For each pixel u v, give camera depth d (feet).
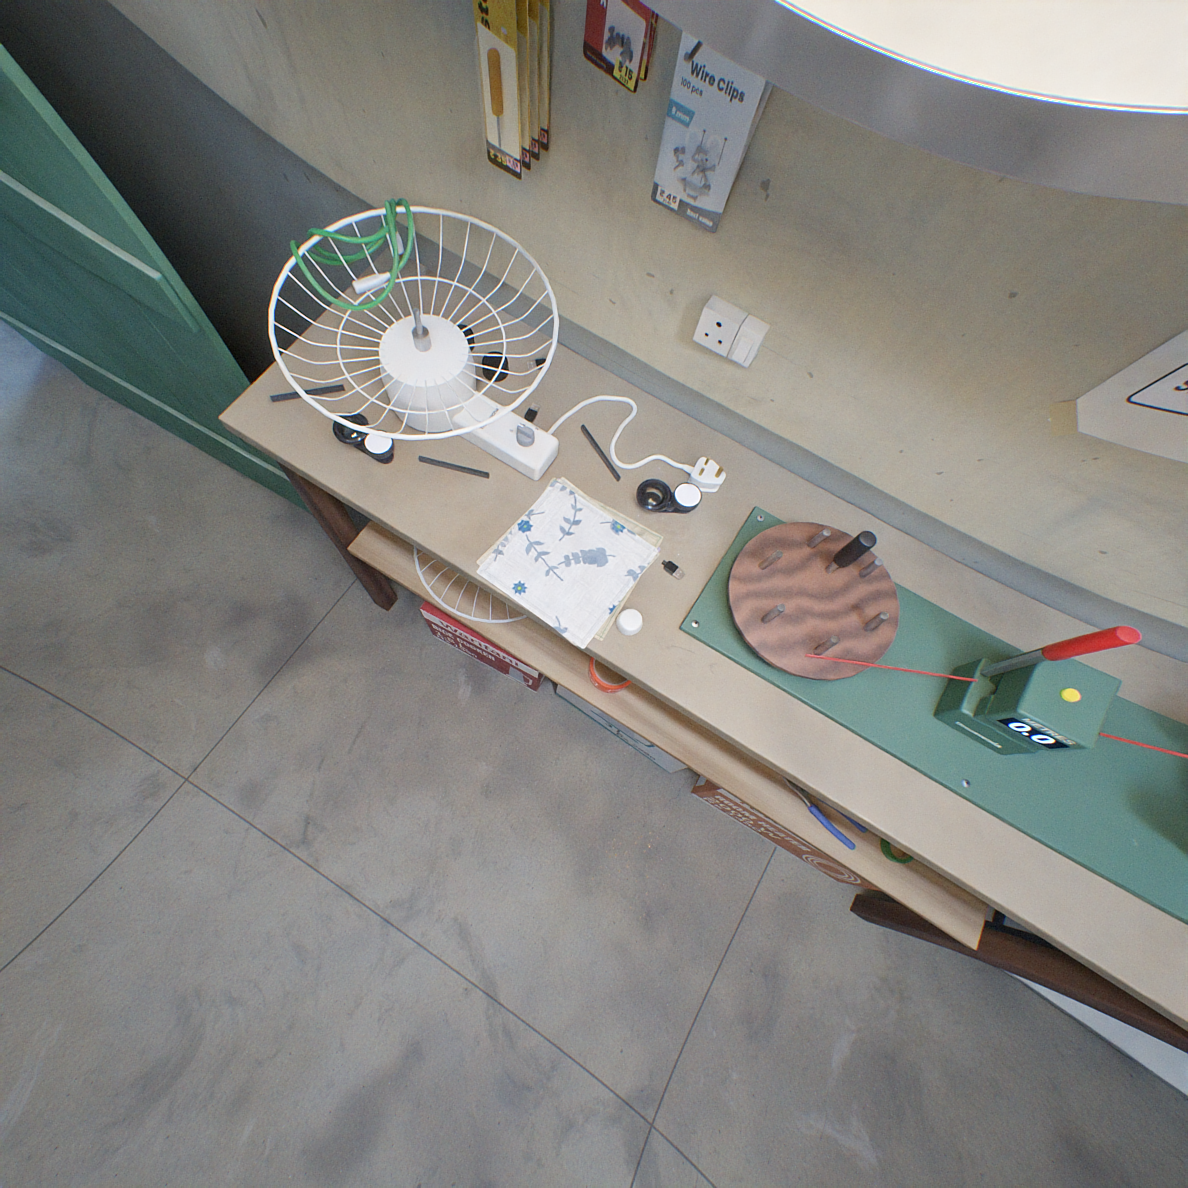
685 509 2.833
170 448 5.974
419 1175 4.395
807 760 2.595
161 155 3.966
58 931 4.723
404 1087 4.511
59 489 5.775
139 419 6.049
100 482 5.821
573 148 2.323
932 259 1.987
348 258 2.885
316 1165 4.394
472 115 2.463
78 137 4.411
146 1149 4.416
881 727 2.618
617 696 4.067
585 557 2.811
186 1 2.998
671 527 2.902
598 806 5.167
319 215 3.480
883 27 1.086
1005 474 2.446
